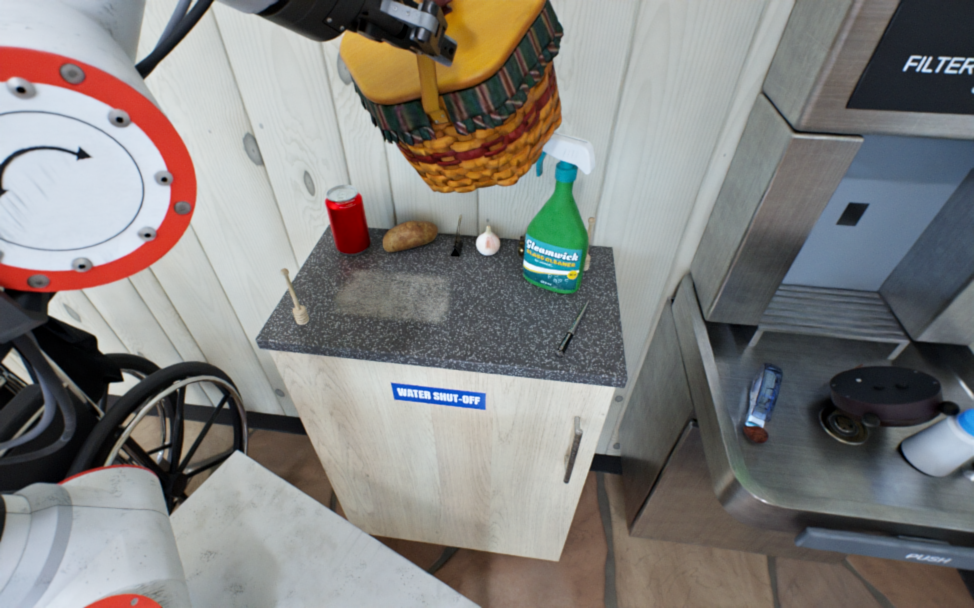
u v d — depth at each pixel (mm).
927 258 786
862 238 822
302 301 812
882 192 763
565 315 790
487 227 869
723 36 667
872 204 779
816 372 815
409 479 1026
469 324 774
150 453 1359
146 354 1414
